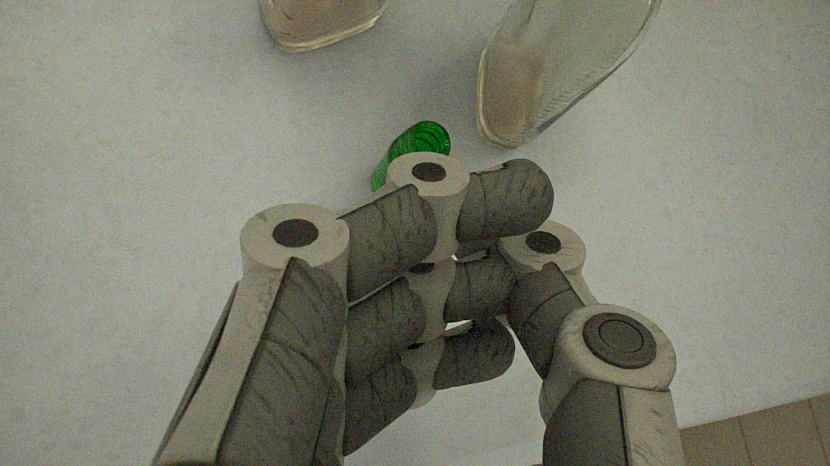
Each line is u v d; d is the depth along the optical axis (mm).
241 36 271
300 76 275
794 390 309
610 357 150
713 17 360
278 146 263
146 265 236
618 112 321
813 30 382
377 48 290
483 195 162
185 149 252
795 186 344
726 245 319
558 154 304
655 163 320
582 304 167
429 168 162
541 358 167
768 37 369
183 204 246
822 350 320
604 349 151
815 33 382
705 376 295
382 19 294
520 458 261
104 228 235
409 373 190
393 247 145
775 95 358
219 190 251
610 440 133
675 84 338
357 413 177
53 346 220
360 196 268
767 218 332
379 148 277
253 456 94
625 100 325
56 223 231
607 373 148
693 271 309
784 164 346
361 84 282
